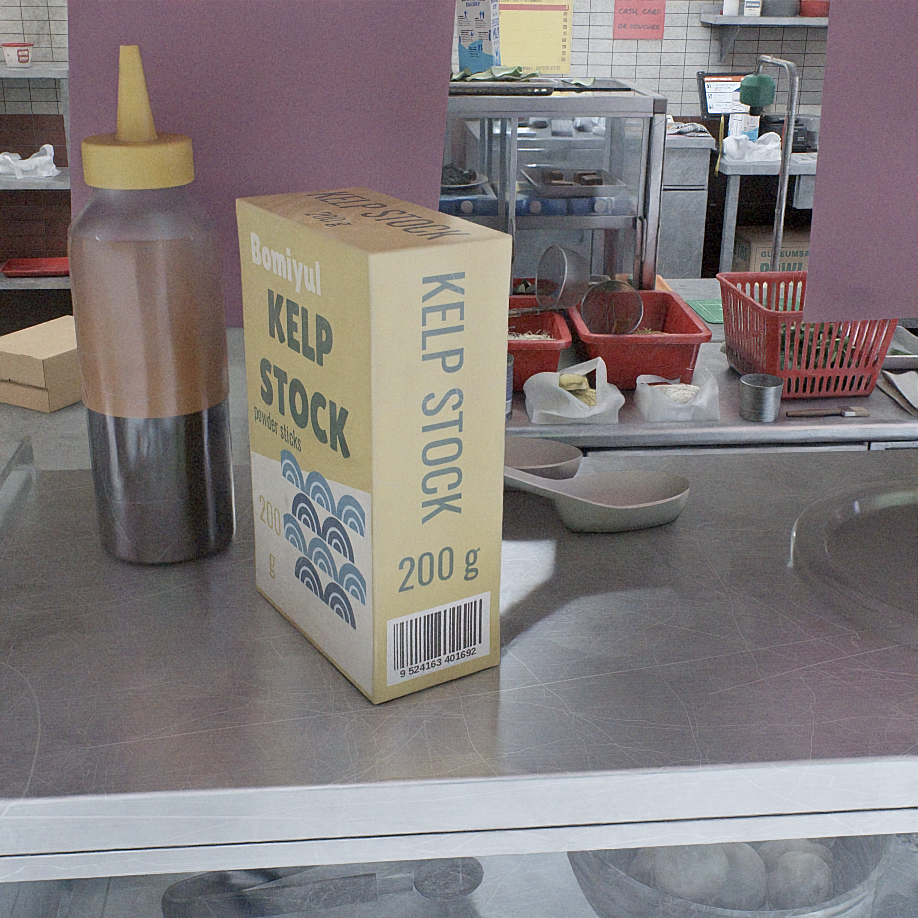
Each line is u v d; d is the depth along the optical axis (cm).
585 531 59.3
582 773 42.3
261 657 48.8
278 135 56.8
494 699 46.3
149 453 53.5
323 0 54.9
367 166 57.7
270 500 50.5
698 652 49.6
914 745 44.0
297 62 55.8
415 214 45.3
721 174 535.7
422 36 55.9
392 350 41.2
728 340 279.3
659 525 60.5
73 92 55.3
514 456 66.1
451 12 55.6
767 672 48.3
